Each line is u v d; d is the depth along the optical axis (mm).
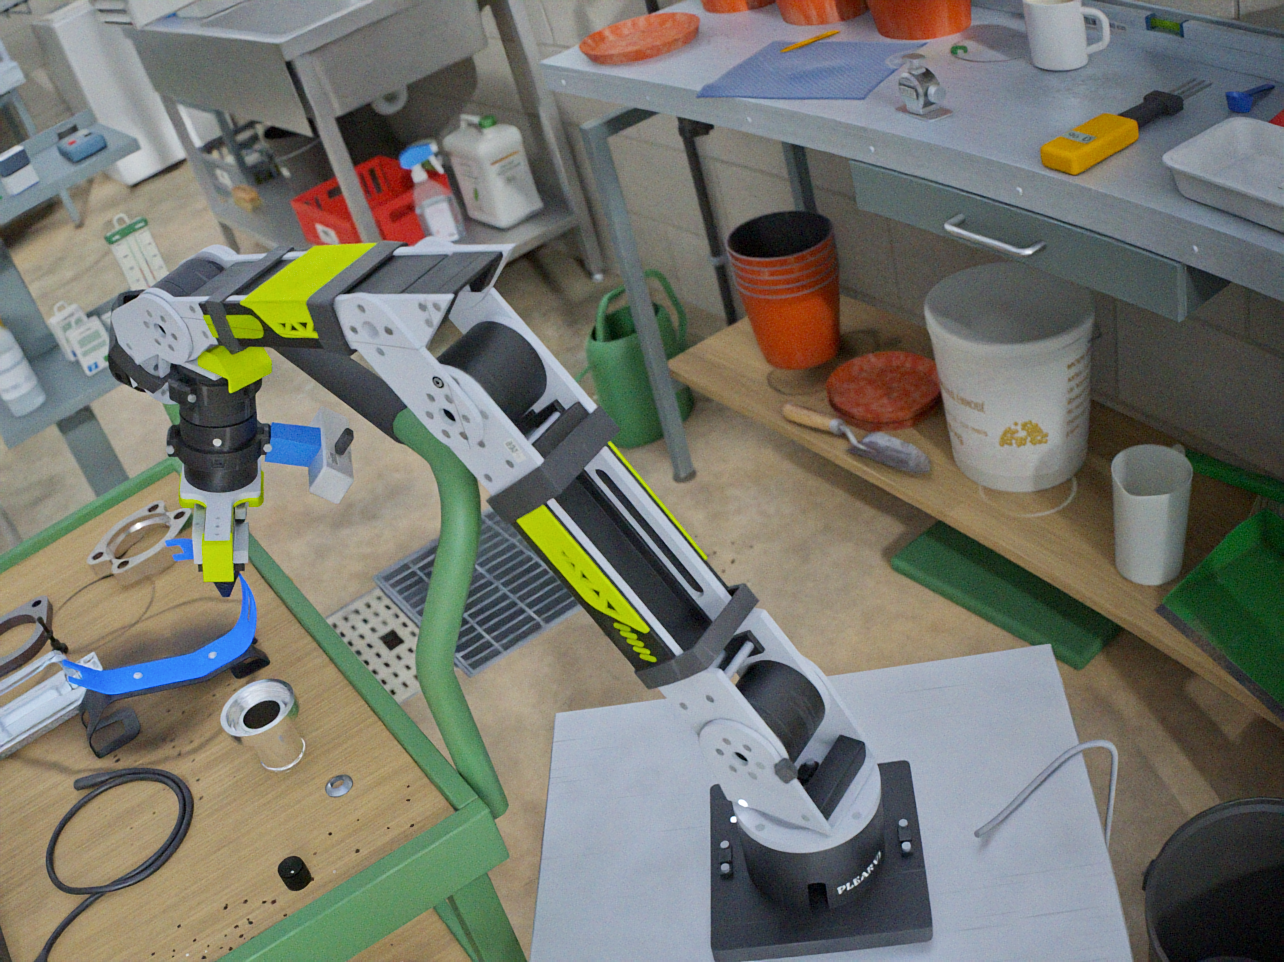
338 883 838
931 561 1956
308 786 920
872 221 2140
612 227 2083
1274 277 926
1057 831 754
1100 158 1111
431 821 851
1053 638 1741
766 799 738
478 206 3144
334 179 3462
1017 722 831
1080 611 1757
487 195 3063
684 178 2625
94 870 930
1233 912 1251
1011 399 1585
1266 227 938
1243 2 1172
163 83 3620
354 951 835
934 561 1954
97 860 937
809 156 2195
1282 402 1471
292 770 939
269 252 801
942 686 882
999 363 1551
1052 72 1323
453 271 664
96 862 936
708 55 1712
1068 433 1614
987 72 1375
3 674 1177
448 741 843
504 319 702
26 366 2165
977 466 1712
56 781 1028
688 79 1653
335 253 753
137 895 894
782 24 1733
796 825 743
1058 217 1152
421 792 875
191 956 833
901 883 758
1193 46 1226
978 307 1620
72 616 1215
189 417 900
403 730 911
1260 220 936
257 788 937
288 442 929
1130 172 1085
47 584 1281
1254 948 1262
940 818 799
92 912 897
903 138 1303
